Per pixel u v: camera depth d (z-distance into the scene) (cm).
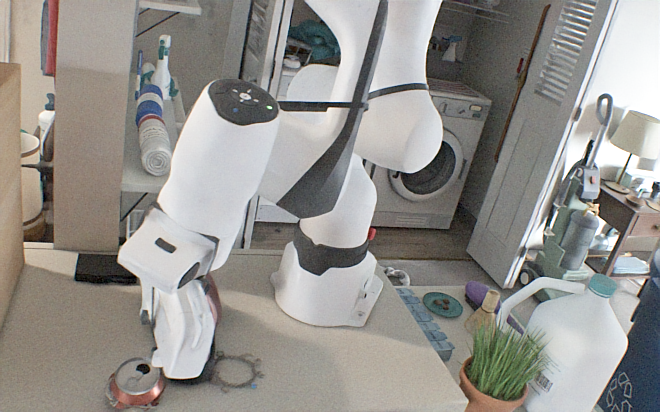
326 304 91.9
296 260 92.2
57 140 86.9
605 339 90.8
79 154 89.1
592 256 325.0
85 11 79.2
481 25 362.4
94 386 70.9
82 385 70.6
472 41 371.5
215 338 84.7
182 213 53.7
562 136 264.8
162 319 58.9
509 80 334.5
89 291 87.6
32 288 84.9
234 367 80.1
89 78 84.0
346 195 84.9
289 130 60.0
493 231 311.9
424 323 112.6
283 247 296.1
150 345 80.2
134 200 250.2
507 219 300.7
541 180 277.4
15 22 200.6
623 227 295.0
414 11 74.8
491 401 88.1
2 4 194.7
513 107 321.3
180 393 73.5
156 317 60.5
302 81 84.5
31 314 79.7
